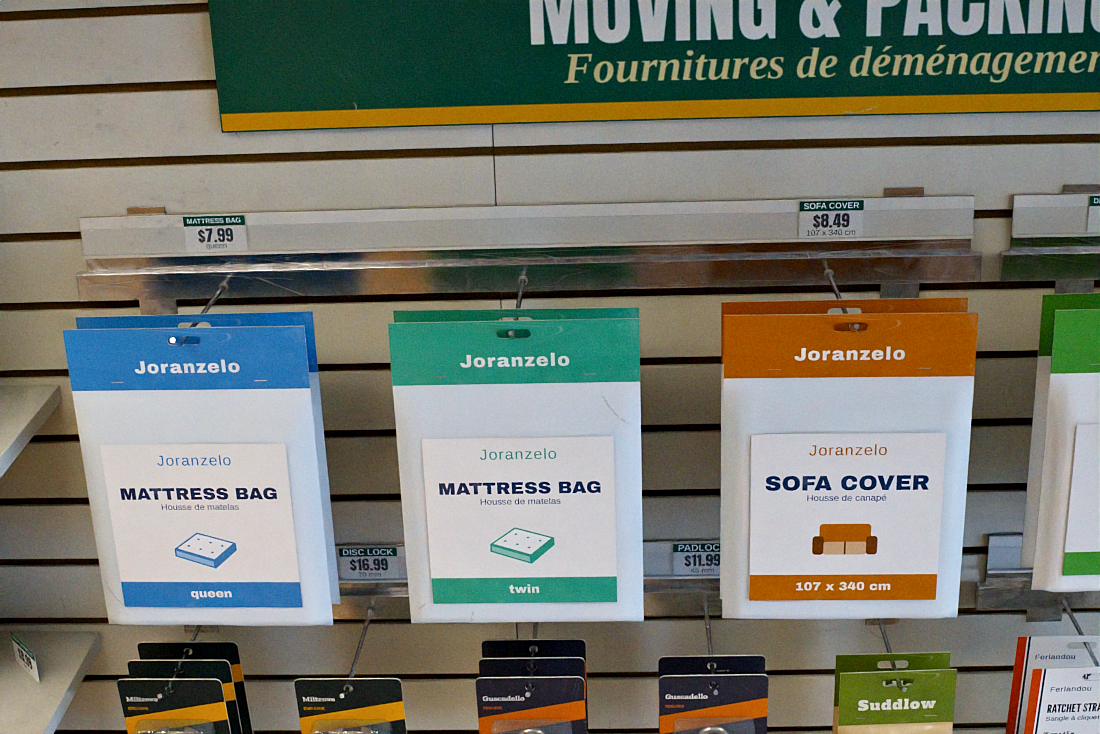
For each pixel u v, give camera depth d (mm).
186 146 1639
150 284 1681
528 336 1545
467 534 1573
